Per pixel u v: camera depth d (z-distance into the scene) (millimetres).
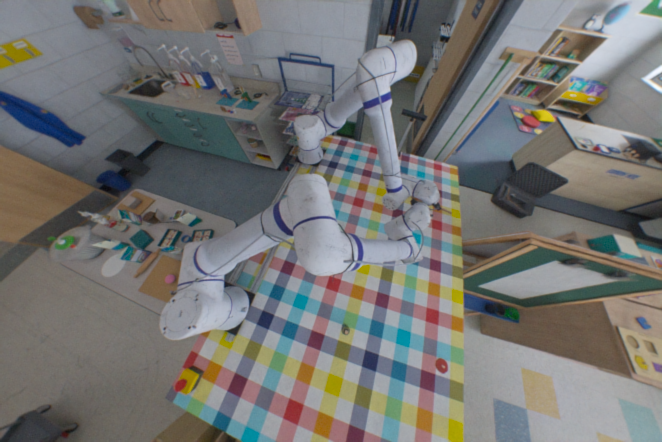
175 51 1729
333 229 372
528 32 941
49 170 1536
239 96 1769
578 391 1264
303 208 379
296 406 626
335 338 741
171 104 1698
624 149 1633
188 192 2174
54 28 1469
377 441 581
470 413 1211
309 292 833
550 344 971
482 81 1217
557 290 794
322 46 1346
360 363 697
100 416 1156
